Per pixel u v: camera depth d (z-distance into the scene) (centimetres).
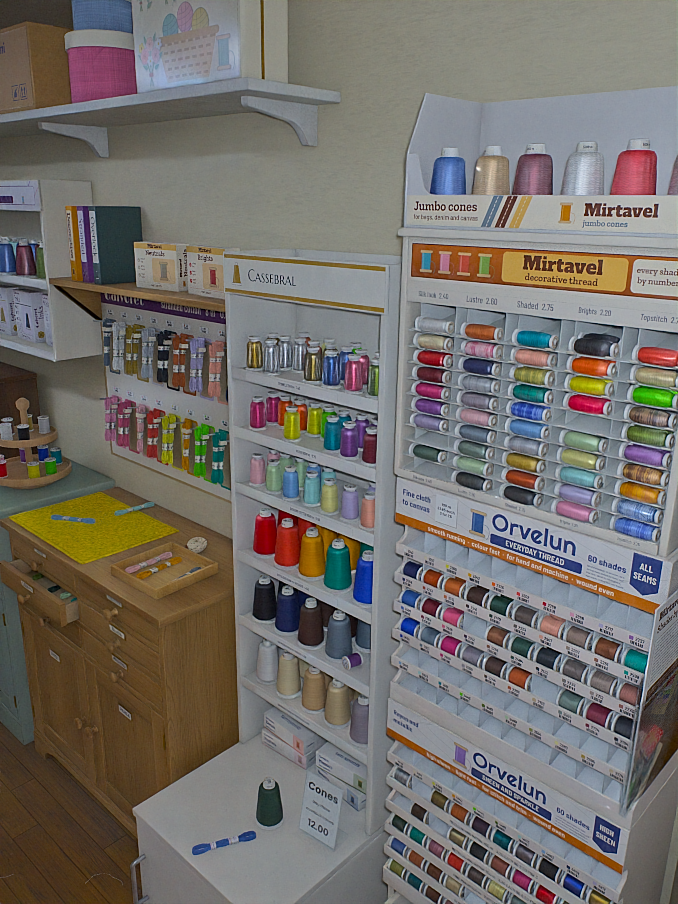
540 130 123.1
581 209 101.2
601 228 99.9
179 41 162.0
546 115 121.9
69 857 220.0
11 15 303.7
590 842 121.4
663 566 103.3
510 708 130.7
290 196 179.4
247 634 197.8
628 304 100.1
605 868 125.7
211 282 188.2
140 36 170.5
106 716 218.4
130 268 220.3
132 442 248.8
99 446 269.1
